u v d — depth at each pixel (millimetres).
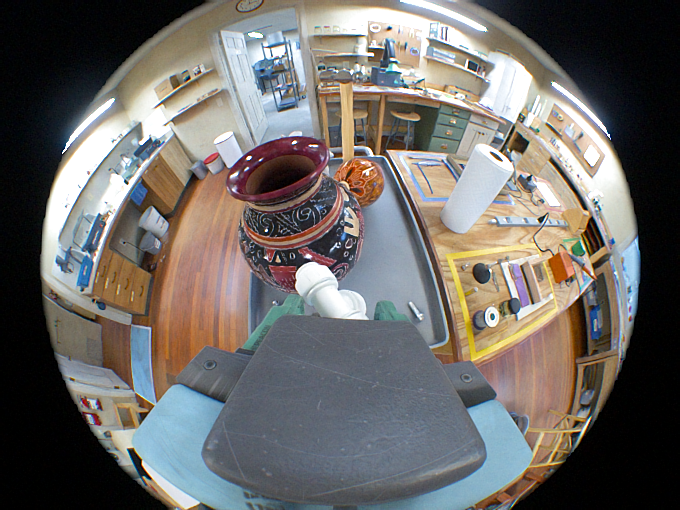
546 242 488
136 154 938
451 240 506
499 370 912
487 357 356
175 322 1186
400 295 417
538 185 661
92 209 551
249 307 390
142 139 1027
